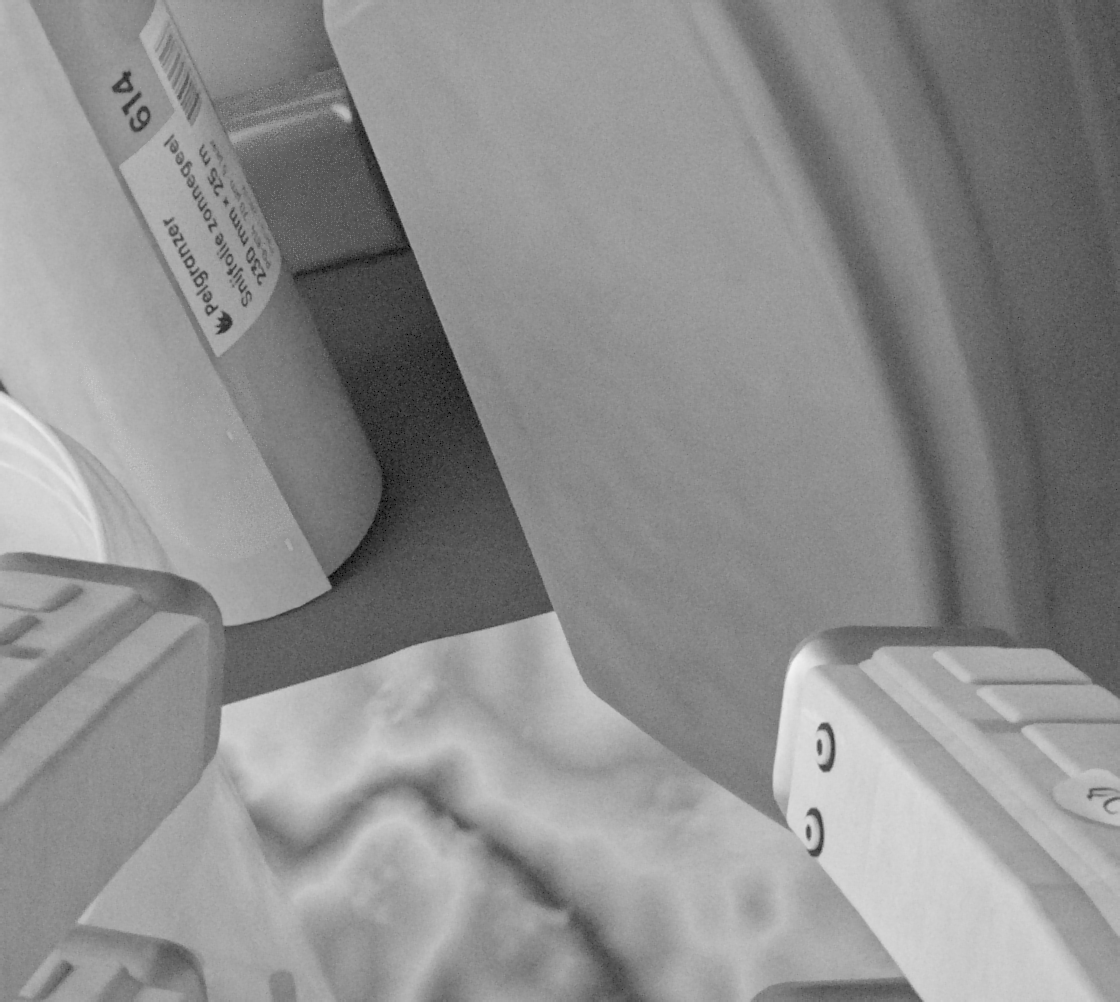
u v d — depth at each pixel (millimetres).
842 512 364
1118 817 118
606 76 320
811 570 387
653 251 347
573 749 537
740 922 486
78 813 120
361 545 617
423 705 561
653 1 297
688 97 308
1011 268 334
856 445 345
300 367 575
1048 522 372
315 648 591
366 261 719
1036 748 129
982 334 333
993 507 356
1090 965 102
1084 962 102
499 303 408
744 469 377
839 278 318
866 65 302
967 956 117
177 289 527
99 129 492
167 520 574
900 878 127
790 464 365
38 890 114
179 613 143
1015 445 350
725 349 353
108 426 548
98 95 488
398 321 689
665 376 374
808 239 314
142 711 130
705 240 333
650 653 472
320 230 700
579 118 334
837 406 340
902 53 304
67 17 474
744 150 307
